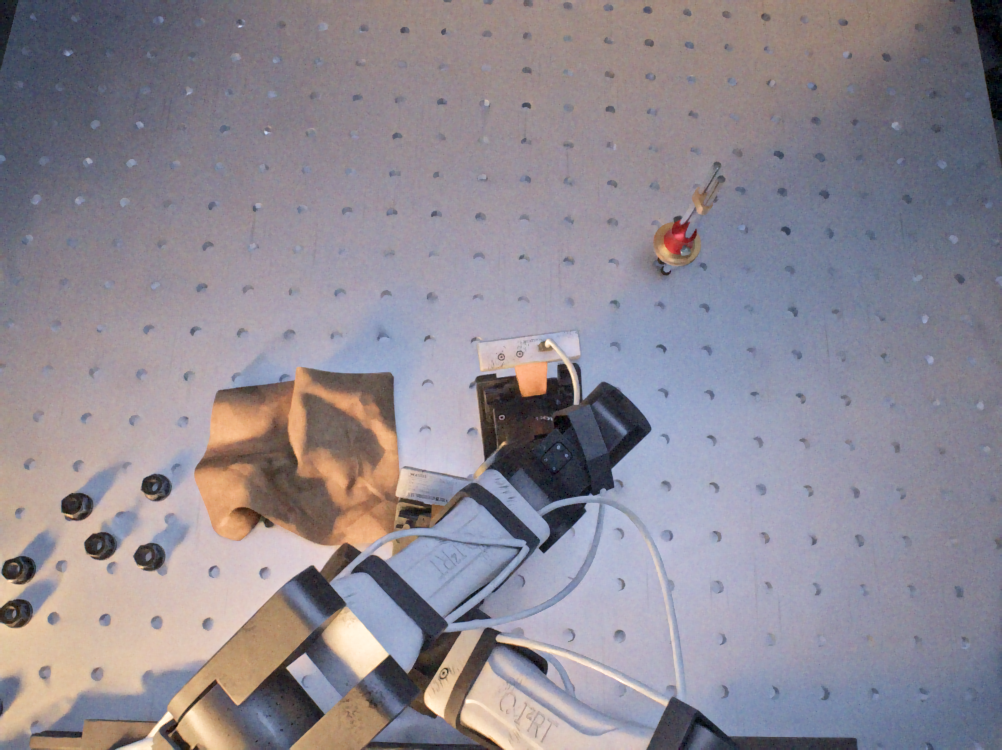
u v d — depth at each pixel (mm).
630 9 1051
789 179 988
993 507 881
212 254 929
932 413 910
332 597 440
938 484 886
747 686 818
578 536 855
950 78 1041
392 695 421
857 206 981
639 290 938
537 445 702
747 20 1054
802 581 851
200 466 840
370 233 945
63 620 810
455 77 1010
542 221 958
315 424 837
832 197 983
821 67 1037
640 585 843
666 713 408
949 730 813
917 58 1048
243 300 915
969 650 837
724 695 825
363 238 942
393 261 936
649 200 972
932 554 864
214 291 916
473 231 951
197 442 867
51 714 784
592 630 828
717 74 1027
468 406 890
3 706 784
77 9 1018
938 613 846
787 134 1006
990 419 910
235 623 816
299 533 815
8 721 781
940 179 997
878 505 877
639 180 979
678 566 850
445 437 879
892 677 826
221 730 437
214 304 912
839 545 863
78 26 1011
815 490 879
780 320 934
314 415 838
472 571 516
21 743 776
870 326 937
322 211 950
